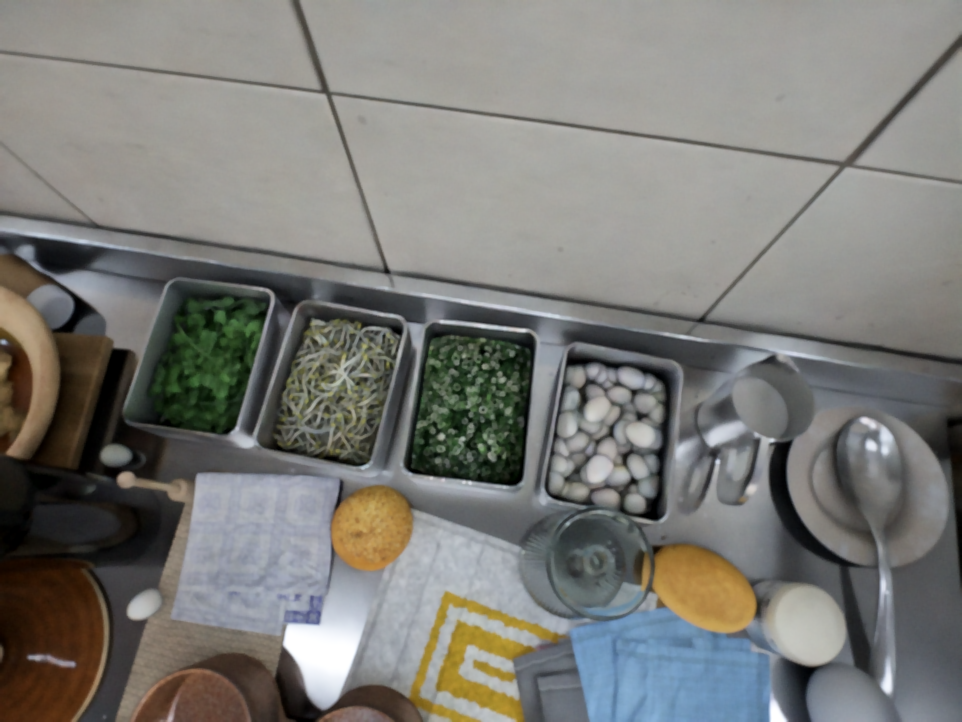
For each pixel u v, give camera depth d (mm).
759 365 490
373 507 496
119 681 485
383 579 509
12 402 514
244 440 524
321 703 479
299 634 497
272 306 539
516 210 415
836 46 250
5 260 558
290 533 516
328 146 381
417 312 566
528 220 424
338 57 306
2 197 542
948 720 471
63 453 524
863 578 508
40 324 488
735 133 308
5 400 507
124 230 564
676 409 508
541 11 260
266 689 457
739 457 545
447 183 398
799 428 471
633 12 252
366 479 540
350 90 328
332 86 328
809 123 293
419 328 590
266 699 449
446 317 565
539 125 330
